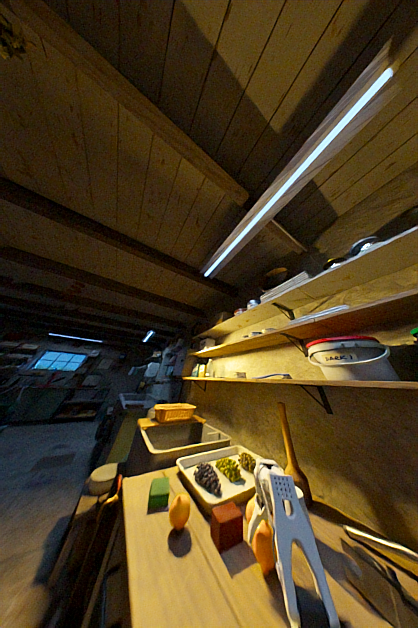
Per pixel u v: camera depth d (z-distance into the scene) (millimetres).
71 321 3278
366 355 440
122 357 4510
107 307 2348
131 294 1837
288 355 846
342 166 775
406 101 592
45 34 448
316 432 590
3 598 647
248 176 832
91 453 1875
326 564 310
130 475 751
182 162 794
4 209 1078
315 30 483
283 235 1007
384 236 712
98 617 357
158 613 233
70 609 602
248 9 461
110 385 4038
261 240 1200
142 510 411
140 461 716
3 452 1782
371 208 835
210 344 1482
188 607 241
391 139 683
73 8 472
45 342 3870
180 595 254
